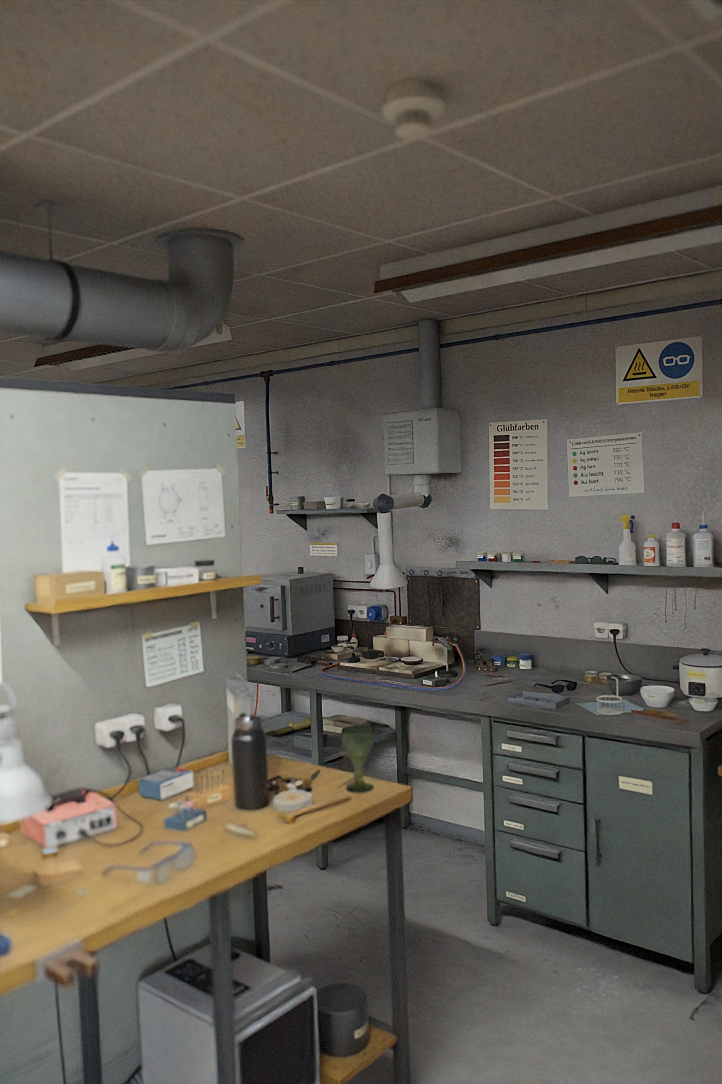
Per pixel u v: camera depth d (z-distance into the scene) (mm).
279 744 4503
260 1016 2205
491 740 3560
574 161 2250
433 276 3016
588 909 3371
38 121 1893
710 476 3611
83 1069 2428
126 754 2567
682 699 3455
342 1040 2452
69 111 1847
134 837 2195
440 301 3891
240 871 2022
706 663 3401
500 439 4213
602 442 3892
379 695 3869
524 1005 3051
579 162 2258
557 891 3395
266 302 3790
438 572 4435
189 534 2731
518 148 2149
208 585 2617
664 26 1593
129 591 2410
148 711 2623
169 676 2676
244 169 2220
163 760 2665
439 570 4441
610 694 3580
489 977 3232
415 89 1768
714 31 1618
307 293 3645
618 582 3889
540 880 3439
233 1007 2056
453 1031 2920
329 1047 2460
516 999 3088
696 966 3079
